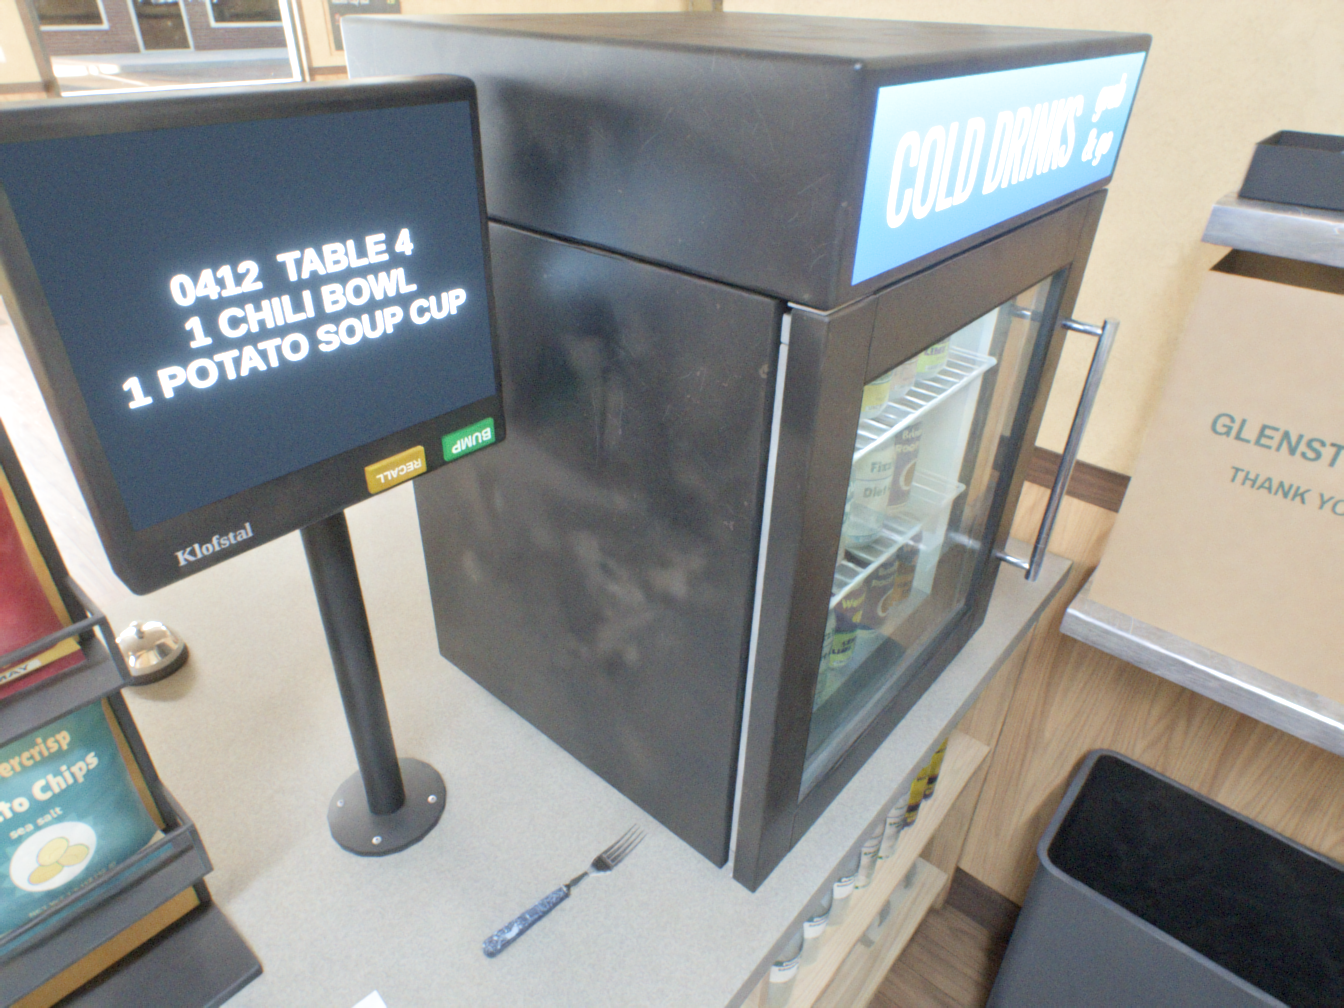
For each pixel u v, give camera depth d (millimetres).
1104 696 1366
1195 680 996
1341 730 911
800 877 827
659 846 853
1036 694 1450
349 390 599
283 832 856
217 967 725
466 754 947
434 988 728
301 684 1033
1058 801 1507
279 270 530
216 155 479
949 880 1724
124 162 447
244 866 822
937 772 1370
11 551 516
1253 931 1309
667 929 778
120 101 441
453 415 681
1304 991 1290
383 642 1102
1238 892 1302
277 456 576
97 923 642
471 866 828
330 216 543
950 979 1658
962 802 1617
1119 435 1191
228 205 493
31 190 421
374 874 819
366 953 753
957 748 1515
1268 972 1318
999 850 1646
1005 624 1163
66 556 2768
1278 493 898
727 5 1332
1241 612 970
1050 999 1289
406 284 603
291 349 555
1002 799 1591
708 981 739
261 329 535
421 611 1157
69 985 701
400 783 863
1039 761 1501
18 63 4766
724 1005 722
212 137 474
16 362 4095
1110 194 1082
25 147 413
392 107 548
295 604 1163
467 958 751
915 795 1310
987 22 1099
